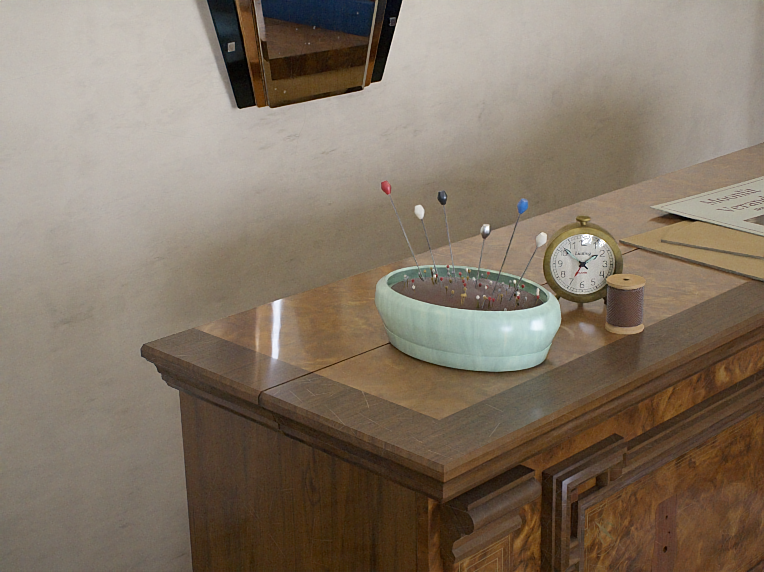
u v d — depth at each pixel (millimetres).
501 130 2382
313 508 1251
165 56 1845
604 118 2592
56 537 1886
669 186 1863
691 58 2760
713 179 1893
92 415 1885
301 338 1336
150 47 1825
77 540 1913
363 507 1198
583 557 1313
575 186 2572
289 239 2079
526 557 1254
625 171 2679
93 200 1812
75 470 1885
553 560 1264
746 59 2911
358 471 1190
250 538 1337
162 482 2001
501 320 1210
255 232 2027
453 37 2244
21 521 1839
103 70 1781
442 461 1069
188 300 1963
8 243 1735
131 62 1809
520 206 1211
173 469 2011
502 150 2396
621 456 1298
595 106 2563
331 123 2090
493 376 1232
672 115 2755
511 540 1211
